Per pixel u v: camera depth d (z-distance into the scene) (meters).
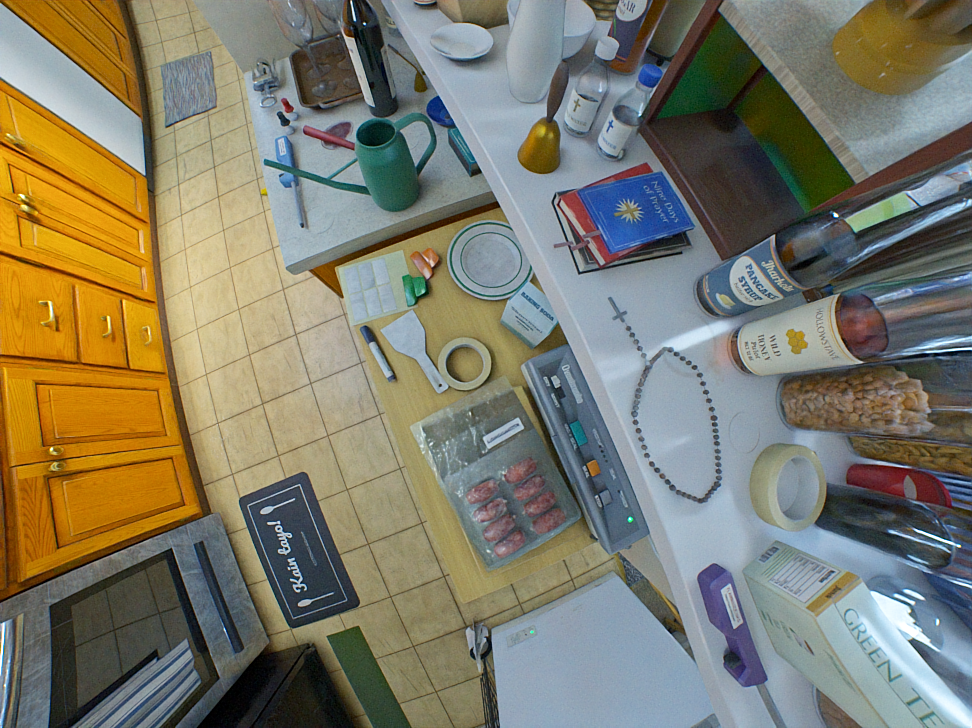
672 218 0.274
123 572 0.749
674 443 0.274
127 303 1.123
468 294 0.546
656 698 0.640
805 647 0.201
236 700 0.875
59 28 1.232
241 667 0.946
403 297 0.542
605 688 0.734
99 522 0.756
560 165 0.323
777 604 0.215
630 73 0.359
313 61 0.600
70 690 0.593
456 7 0.324
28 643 0.570
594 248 0.277
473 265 0.553
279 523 1.259
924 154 0.142
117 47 1.507
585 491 0.418
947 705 0.173
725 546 0.257
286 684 0.900
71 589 0.639
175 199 1.541
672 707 0.602
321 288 1.460
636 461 0.273
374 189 0.472
